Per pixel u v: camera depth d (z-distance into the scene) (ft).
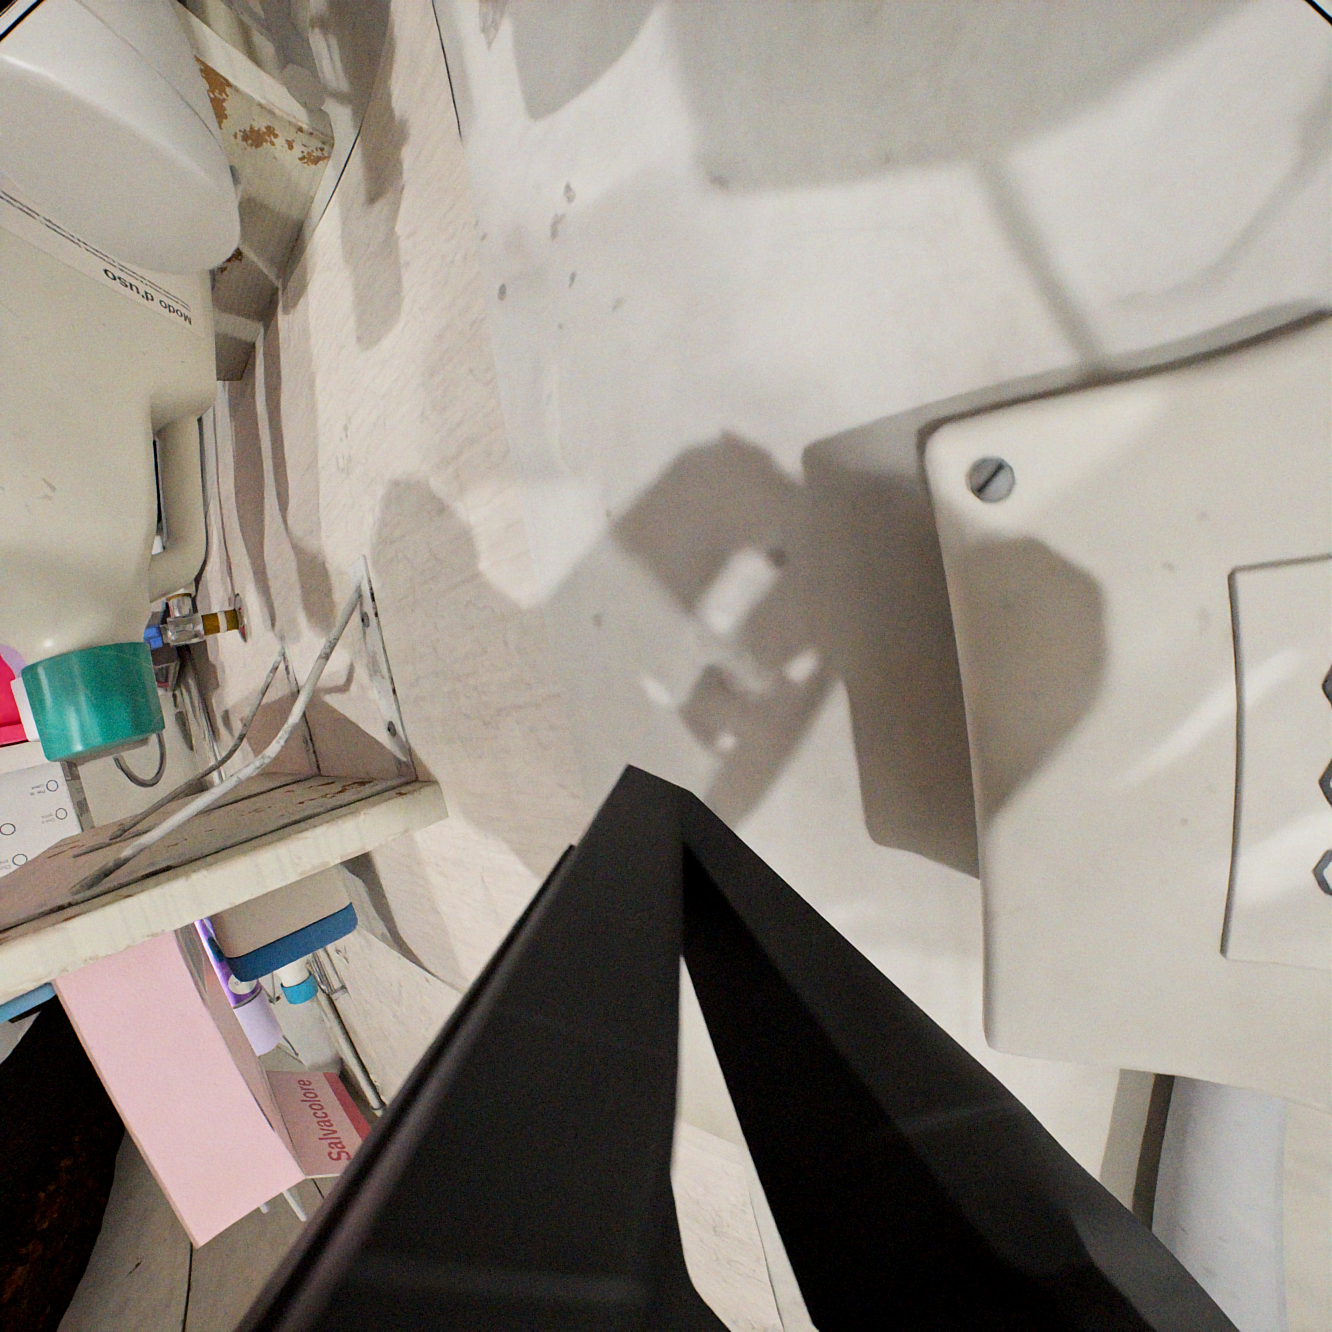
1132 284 0.206
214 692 2.444
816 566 0.373
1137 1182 0.301
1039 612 0.178
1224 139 0.176
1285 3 0.165
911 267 0.276
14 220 0.475
